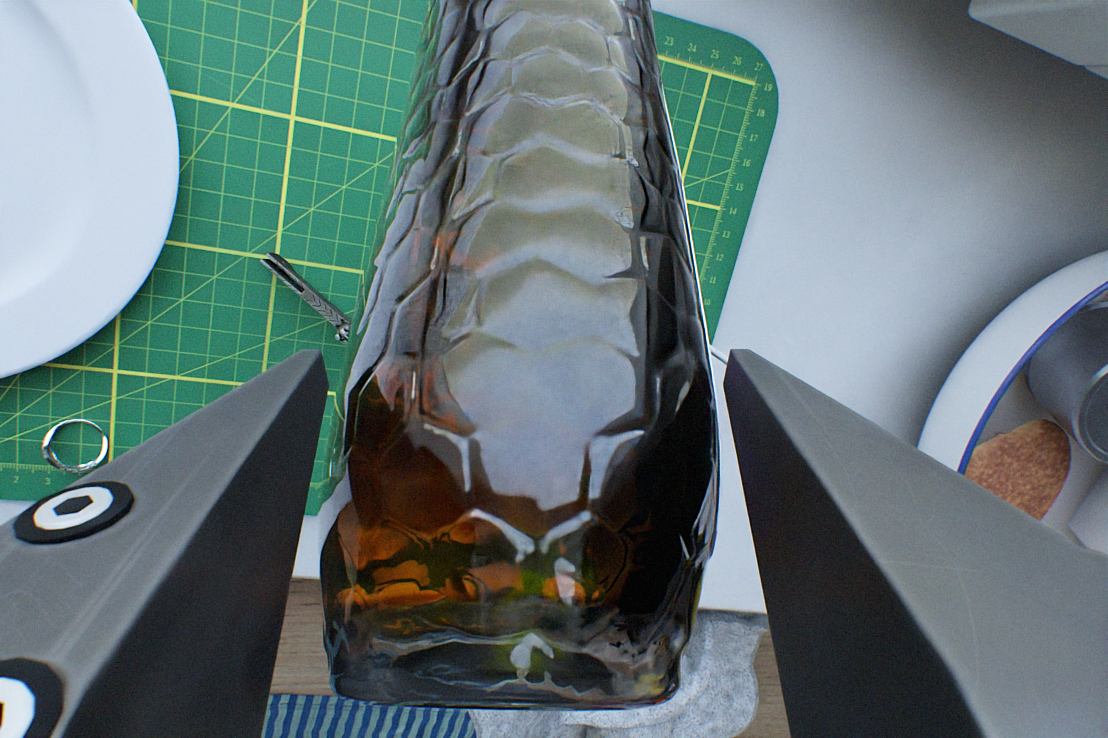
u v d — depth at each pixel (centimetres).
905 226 33.9
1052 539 5.8
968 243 35.2
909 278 34.9
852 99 31.1
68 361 26.2
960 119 32.8
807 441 7.2
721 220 31.0
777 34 29.3
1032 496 37.0
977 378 33.1
